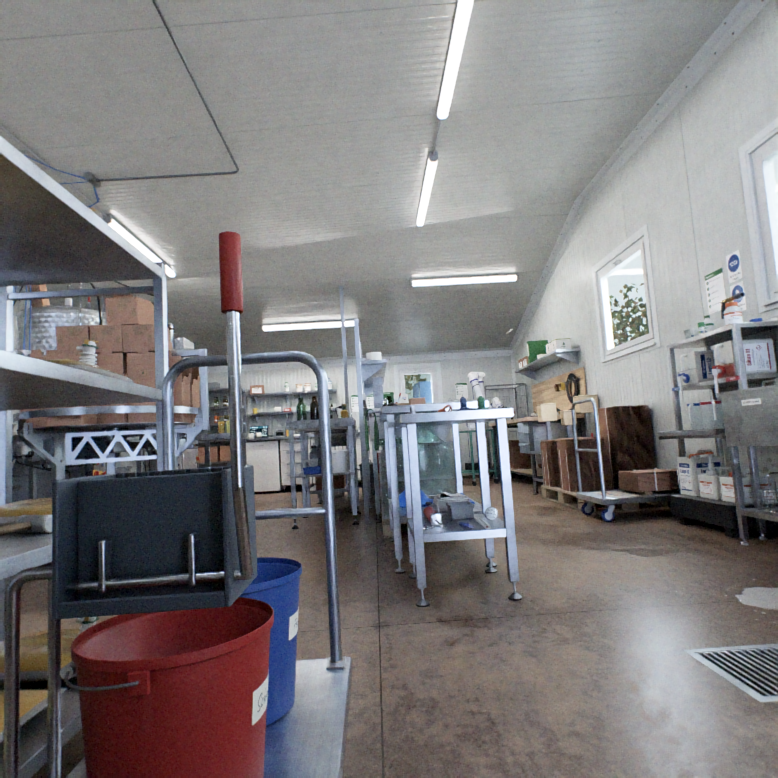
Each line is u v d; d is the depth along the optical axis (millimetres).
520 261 7366
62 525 739
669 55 3950
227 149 4347
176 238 6155
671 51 3912
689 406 3717
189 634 937
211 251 6644
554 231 6834
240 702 743
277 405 9571
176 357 3386
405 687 1576
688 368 3925
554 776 1130
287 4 3121
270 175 4996
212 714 712
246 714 752
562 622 2033
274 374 9624
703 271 4175
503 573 2804
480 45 3625
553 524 4198
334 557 1339
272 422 9540
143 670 680
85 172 4616
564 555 3127
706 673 1552
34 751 972
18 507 4539
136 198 5150
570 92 4257
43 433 3092
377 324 8648
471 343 9459
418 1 3204
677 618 2003
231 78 3675
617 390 5747
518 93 4191
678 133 4397
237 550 772
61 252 1432
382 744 1287
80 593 759
